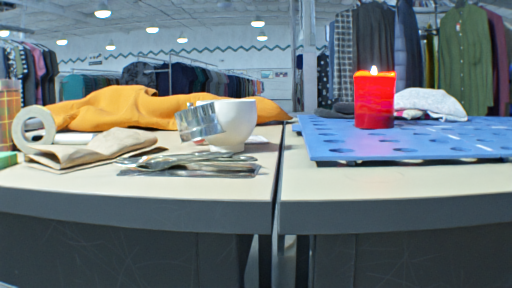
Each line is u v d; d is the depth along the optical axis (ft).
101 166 1.327
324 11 66.374
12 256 1.200
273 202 0.965
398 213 0.892
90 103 2.637
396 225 0.897
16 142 1.526
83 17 61.955
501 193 0.856
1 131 1.559
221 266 1.065
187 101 2.505
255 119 1.596
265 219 0.927
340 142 1.641
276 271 5.548
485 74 6.009
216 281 1.074
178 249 1.111
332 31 8.614
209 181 1.110
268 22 79.951
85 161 1.308
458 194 0.877
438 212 0.881
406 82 6.531
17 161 1.363
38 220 1.158
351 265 1.027
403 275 1.053
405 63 6.240
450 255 1.030
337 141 1.650
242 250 1.143
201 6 60.606
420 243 1.035
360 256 1.058
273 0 58.850
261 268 3.317
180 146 1.798
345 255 1.025
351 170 1.215
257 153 1.576
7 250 1.199
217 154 1.194
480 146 1.354
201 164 1.268
